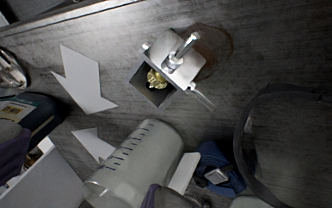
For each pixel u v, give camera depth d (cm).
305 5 21.0
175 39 27.8
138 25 30.3
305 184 33.2
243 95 29.3
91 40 35.6
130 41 32.4
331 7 20.3
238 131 26.7
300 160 31.1
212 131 35.3
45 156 68.1
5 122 7.6
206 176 37.2
